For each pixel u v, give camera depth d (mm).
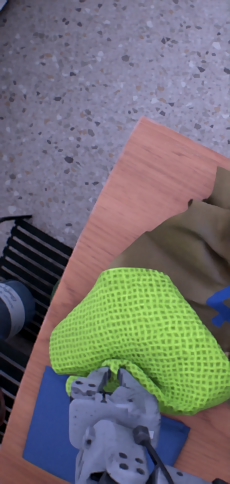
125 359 351
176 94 1228
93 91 1213
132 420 257
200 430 420
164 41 1223
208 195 418
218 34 1232
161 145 415
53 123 1207
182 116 1229
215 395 343
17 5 1190
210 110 1234
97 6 1209
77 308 389
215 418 421
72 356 369
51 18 1200
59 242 1115
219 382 343
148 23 1219
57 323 410
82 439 249
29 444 403
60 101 1207
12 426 407
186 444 419
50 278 1114
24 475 408
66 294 411
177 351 344
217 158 418
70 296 411
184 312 362
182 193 416
